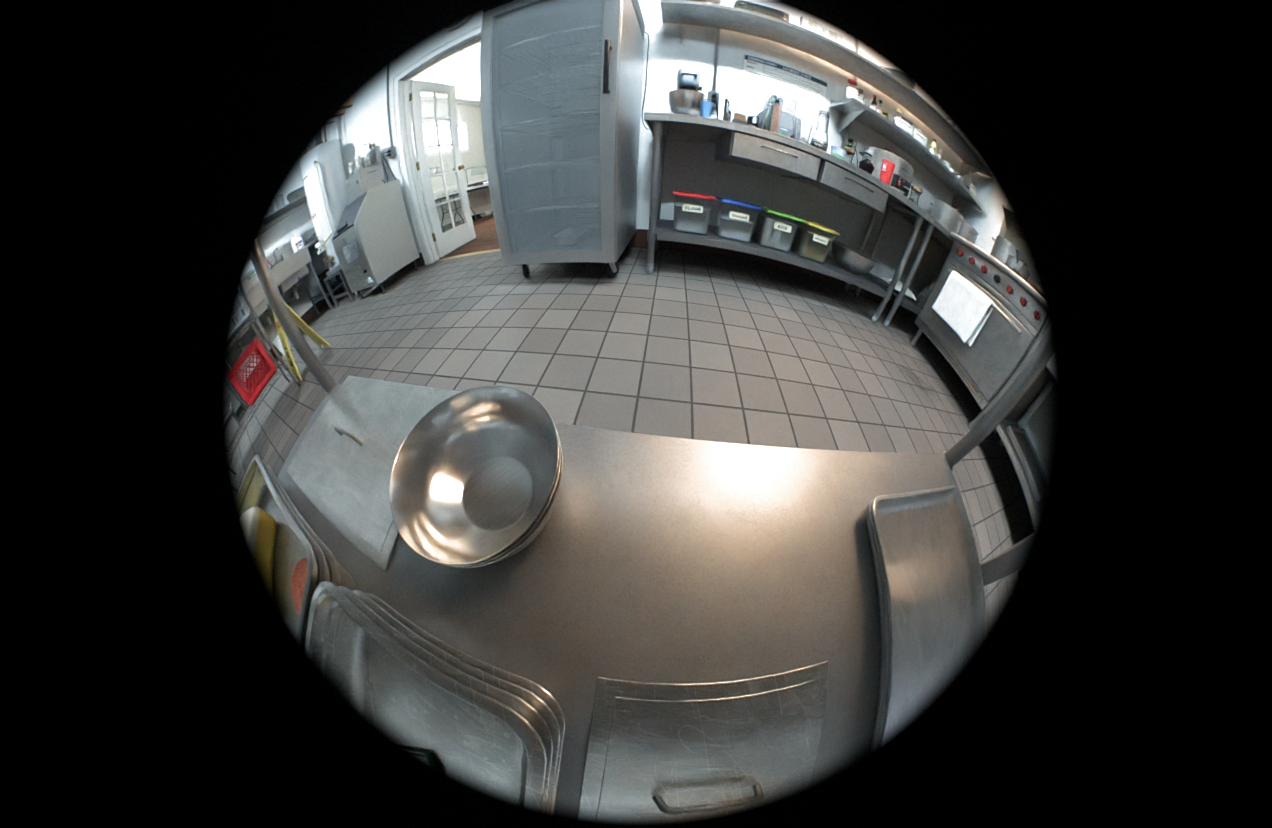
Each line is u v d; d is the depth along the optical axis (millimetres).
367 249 1126
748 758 79
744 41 468
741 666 167
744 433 676
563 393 747
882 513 255
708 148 1160
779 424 700
